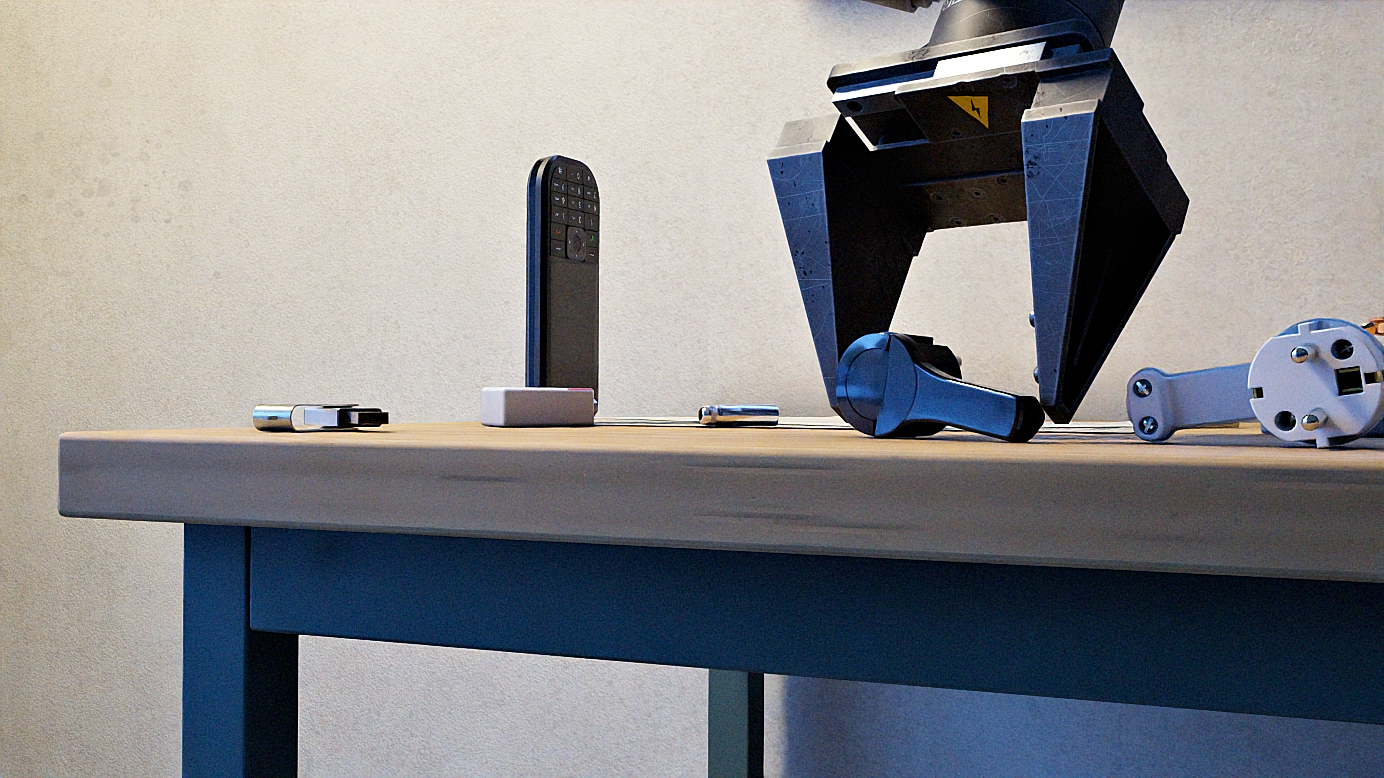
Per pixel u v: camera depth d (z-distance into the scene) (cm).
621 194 110.3
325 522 47.8
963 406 47.9
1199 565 37.4
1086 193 45.4
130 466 50.9
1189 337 94.7
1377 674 38.5
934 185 54.4
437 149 116.6
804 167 52.1
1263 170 93.0
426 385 116.8
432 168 116.7
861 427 51.0
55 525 131.7
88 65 130.6
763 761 101.2
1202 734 94.2
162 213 127.2
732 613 45.5
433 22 116.8
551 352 69.9
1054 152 45.8
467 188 115.5
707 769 107.3
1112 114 45.6
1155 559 37.8
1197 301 94.5
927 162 53.6
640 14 109.8
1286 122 92.5
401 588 50.2
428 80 116.9
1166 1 95.4
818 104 104.4
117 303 129.1
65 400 131.3
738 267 106.7
